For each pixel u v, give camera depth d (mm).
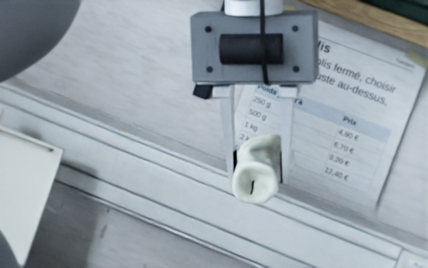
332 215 1397
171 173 1440
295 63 1096
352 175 1429
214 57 1111
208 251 1495
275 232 1417
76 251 1542
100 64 1496
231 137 1138
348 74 1413
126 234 1520
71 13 640
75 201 1532
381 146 1415
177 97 1476
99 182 1466
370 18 1162
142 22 1474
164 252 1511
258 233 1423
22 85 1506
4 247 606
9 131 1359
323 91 1424
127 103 1494
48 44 638
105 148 1457
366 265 1394
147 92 1485
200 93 1453
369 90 1409
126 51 1485
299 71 1097
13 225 1360
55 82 1515
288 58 1096
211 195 1431
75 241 1540
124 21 1480
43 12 614
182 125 1480
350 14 1167
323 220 1400
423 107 1400
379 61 1401
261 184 1112
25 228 1358
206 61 1114
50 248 1551
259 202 1108
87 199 1527
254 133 1453
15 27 606
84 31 1495
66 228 1541
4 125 1488
